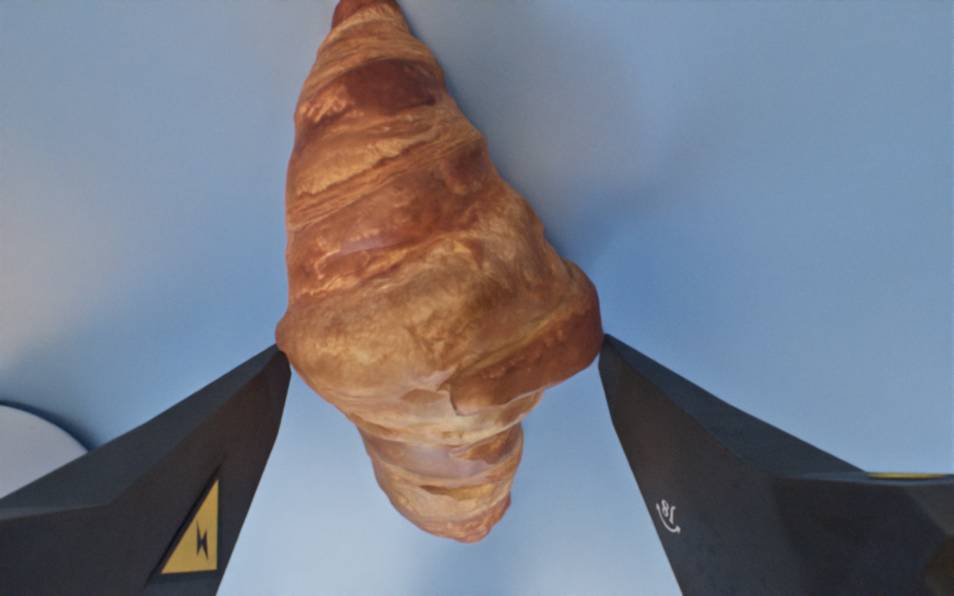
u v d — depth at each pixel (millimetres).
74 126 131
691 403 93
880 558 56
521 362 97
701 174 141
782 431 85
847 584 60
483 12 124
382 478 136
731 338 159
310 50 126
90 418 162
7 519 53
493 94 131
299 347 103
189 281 147
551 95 132
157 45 125
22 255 142
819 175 142
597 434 171
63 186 136
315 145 101
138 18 122
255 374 104
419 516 134
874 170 142
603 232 146
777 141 138
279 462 170
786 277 153
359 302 98
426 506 131
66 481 71
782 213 145
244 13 123
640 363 110
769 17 127
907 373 166
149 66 126
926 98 135
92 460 76
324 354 100
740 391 167
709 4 125
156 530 76
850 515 59
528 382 98
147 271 145
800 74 132
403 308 96
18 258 142
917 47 131
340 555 186
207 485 89
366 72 99
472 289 99
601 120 134
